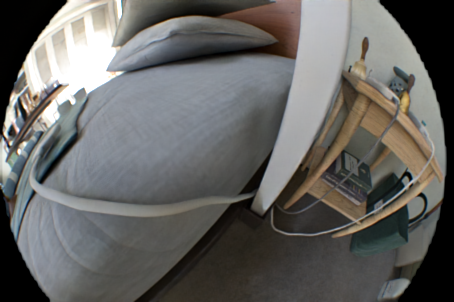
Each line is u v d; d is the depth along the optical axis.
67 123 0.096
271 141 0.188
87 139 0.064
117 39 0.215
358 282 0.216
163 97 0.093
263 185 0.140
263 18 0.284
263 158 0.197
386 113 0.107
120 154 0.053
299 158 0.086
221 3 0.149
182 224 0.088
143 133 0.063
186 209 0.064
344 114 0.402
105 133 0.065
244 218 0.237
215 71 0.127
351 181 0.322
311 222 0.511
